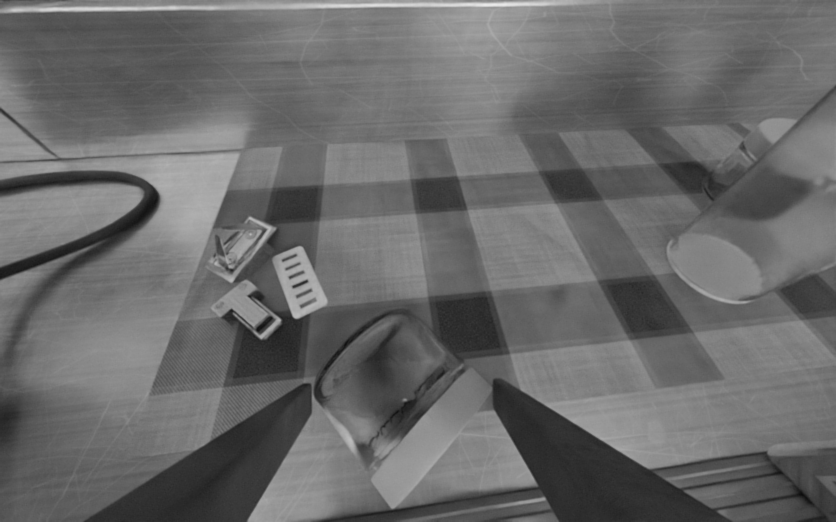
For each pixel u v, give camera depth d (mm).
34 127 223
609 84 248
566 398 146
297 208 218
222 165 247
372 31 199
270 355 156
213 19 184
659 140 278
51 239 199
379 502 123
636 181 243
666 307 176
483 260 194
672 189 238
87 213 213
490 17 200
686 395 149
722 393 150
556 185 238
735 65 248
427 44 209
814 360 160
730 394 150
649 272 191
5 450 131
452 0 192
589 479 57
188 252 195
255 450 71
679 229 213
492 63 224
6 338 160
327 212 216
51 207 215
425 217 215
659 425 141
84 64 195
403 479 88
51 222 207
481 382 108
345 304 173
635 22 213
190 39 191
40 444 132
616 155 263
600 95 256
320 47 203
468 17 199
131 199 222
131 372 151
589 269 191
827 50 247
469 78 231
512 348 160
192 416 139
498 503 121
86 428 136
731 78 257
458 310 173
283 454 87
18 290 176
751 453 135
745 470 129
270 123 242
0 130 222
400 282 183
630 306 176
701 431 140
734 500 123
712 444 137
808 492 121
